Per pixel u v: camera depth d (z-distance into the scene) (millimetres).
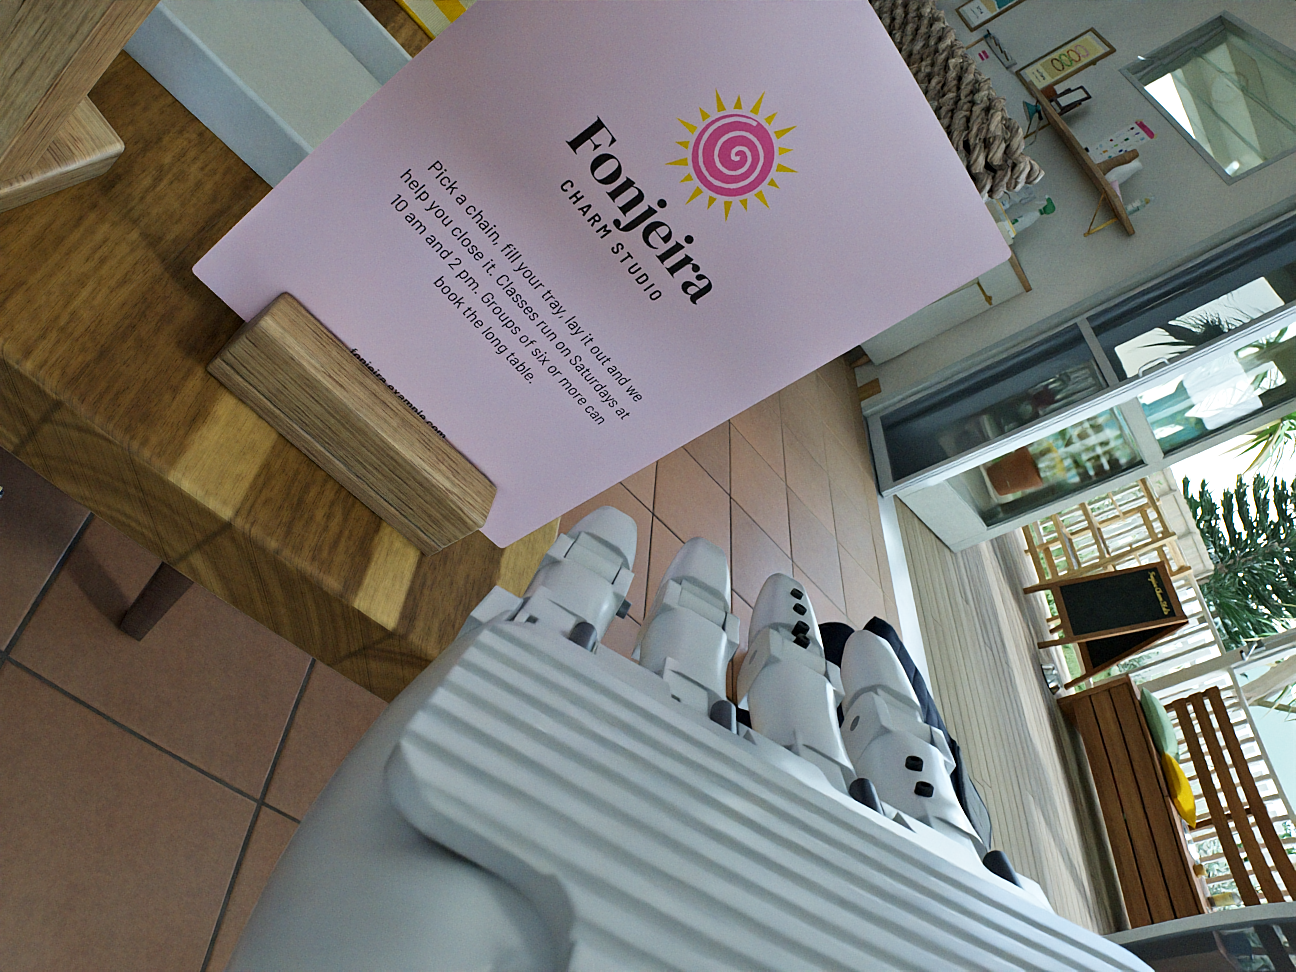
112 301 258
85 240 258
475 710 61
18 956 746
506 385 298
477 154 251
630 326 282
